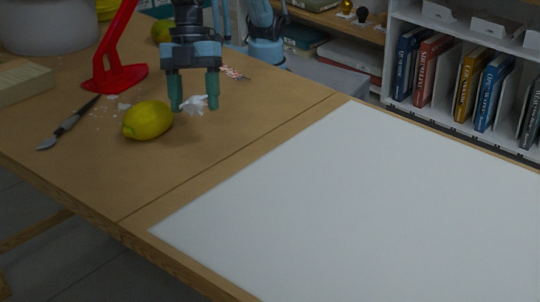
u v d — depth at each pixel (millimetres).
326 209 858
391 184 942
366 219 850
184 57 883
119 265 1588
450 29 2265
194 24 913
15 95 990
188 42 901
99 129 962
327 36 3014
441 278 761
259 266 733
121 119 1000
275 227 804
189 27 896
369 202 889
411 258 788
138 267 1592
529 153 2333
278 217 825
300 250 770
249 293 691
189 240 756
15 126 933
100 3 1444
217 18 1512
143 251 759
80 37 1207
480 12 2345
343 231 818
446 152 1061
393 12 2357
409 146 1061
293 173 929
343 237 806
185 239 757
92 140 930
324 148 1012
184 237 760
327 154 995
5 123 937
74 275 1533
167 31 1283
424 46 2397
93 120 984
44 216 1717
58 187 814
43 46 1156
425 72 2452
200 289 721
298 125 1072
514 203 944
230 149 966
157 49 1285
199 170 899
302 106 1142
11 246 1402
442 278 762
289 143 1010
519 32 2221
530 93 2345
